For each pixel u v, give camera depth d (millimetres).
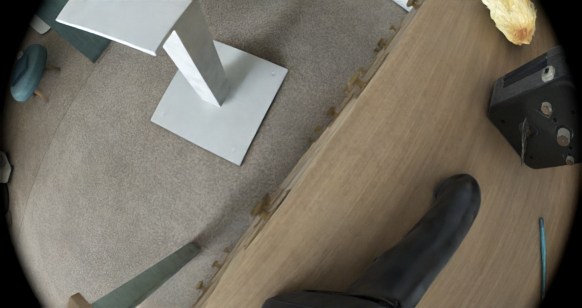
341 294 128
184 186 1090
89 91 1106
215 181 1103
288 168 1131
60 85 1094
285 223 173
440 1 210
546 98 117
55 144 1053
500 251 182
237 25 1200
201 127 1114
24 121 1042
